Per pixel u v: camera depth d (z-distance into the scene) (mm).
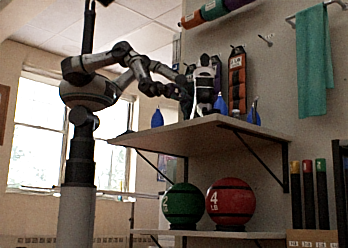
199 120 1385
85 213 1693
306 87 1539
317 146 1549
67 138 6112
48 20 5038
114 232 6233
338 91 1530
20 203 5324
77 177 1721
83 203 1696
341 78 1531
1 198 5169
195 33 2177
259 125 1602
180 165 2090
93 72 1784
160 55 5985
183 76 2016
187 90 2024
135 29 5204
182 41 2272
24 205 5355
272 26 1813
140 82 1499
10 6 4157
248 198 1520
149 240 6566
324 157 1520
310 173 1473
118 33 5334
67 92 1775
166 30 5214
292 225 1483
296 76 1674
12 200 5259
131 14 4848
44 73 5982
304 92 1548
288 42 1735
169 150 1874
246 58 1835
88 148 1775
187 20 2071
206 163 1942
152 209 6812
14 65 5571
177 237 2008
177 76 2020
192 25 2079
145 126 7000
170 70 2048
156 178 6981
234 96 1823
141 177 6762
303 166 1489
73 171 1729
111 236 6093
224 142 1672
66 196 1699
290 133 1644
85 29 1939
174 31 5227
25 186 5083
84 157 1757
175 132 1516
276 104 1719
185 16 2087
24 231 5301
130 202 6528
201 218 1899
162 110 7363
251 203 1526
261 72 1808
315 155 1547
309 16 1582
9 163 5474
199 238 1884
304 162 1488
